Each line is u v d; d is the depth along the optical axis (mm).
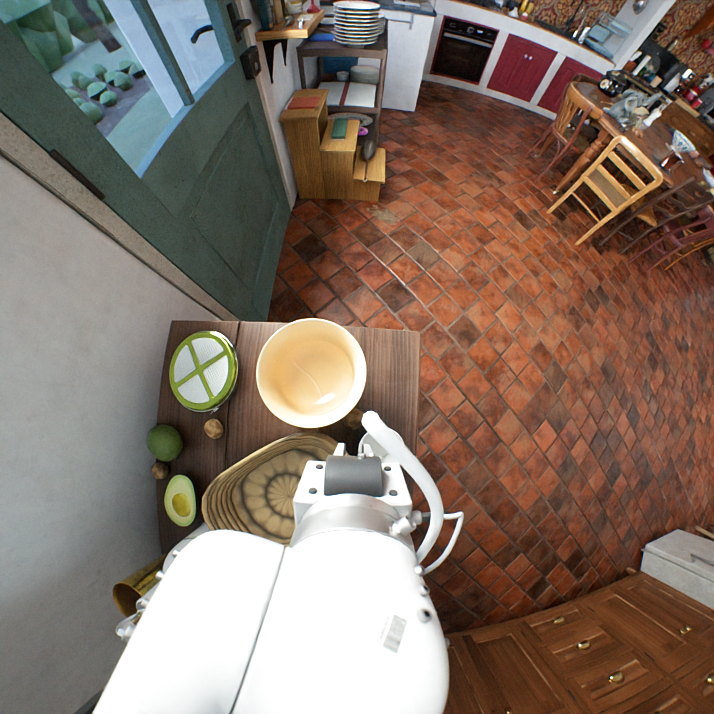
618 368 1329
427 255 1364
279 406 306
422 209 1428
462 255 1381
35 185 145
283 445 344
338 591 69
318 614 57
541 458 1194
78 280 242
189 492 337
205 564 61
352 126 1061
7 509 134
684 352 1432
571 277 1432
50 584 156
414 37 1006
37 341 189
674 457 1236
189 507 344
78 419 258
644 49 1012
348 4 548
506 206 1497
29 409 178
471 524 1117
